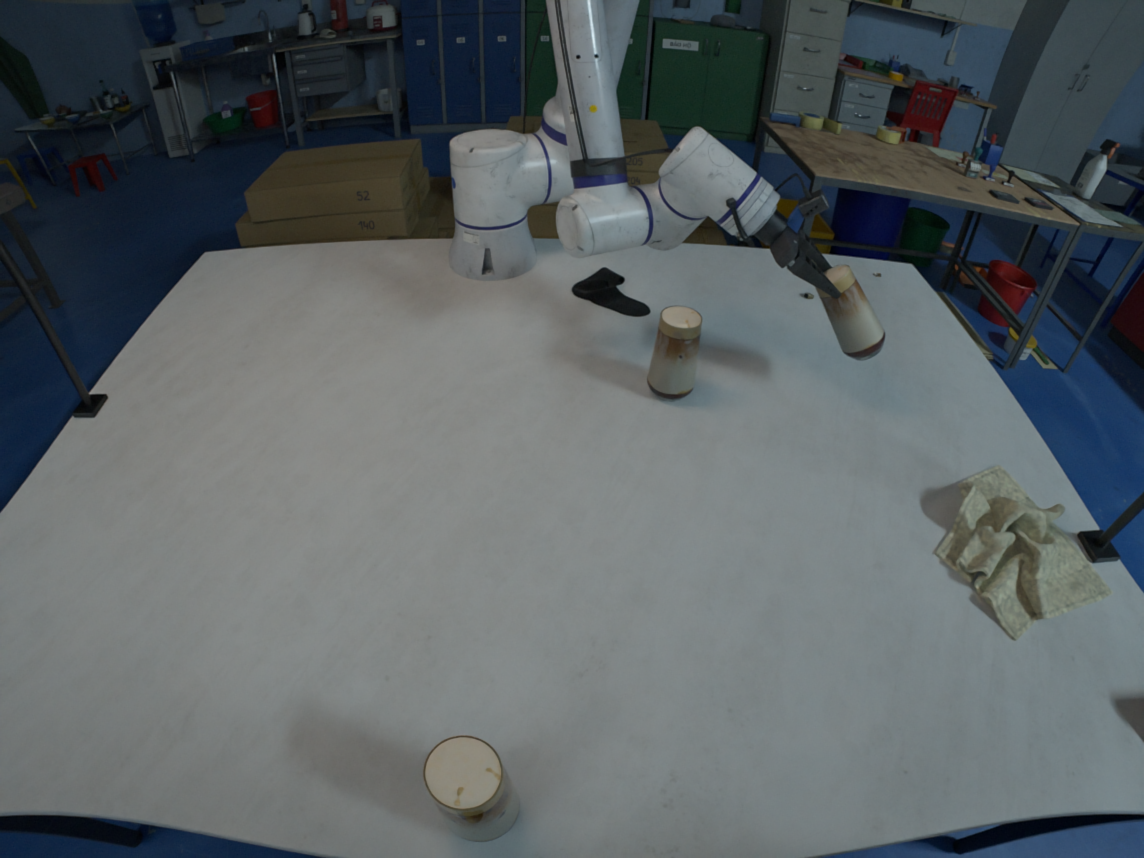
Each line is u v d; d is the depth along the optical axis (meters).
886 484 0.884
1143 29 3.492
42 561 0.709
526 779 0.573
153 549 0.748
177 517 0.793
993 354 2.375
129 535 0.761
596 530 0.814
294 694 0.622
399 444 0.919
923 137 4.418
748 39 3.826
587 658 0.679
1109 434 2.053
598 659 0.678
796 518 0.834
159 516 0.791
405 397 0.998
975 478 0.888
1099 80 3.711
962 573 0.755
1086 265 3.375
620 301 1.225
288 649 0.663
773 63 3.864
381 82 4.385
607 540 0.802
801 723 0.617
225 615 0.687
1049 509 0.805
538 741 0.604
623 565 0.774
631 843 0.525
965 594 0.734
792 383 1.056
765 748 0.598
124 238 3.161
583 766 0.585
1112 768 0.544
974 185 1.952
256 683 0.626
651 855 0.515
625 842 0.526
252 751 0.565
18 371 2.165
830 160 1.921
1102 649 0.654
